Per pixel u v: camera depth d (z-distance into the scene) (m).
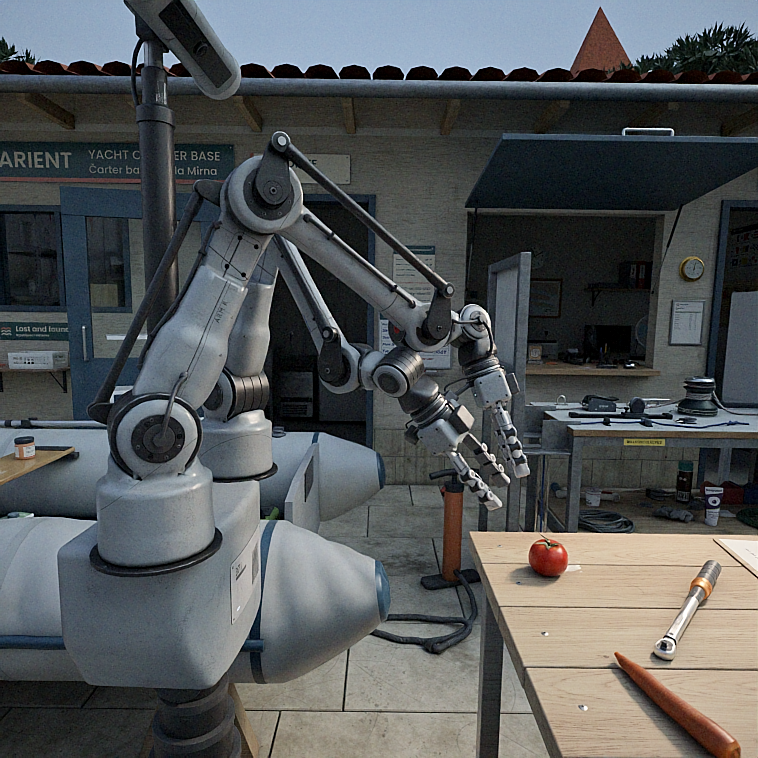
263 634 1.218
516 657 0.715
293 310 6.568
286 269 0.933
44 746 1.588
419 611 2.327
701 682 0.656
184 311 0.707
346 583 1.313
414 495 3.791
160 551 0.677
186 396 0.705
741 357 3.156
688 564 0.965
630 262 6.206
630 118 3.702
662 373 3.931
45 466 2.253
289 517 1.561
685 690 0.641
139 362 0.718
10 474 1.894
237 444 1.023
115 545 0.674
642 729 0.580
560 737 0.568
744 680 0.660
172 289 0.867
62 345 3.903
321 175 0.720
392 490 3.889
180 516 0.688
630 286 6.240
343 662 1.984
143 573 0.664
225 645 0.840
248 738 1.544
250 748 1.535
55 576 1.261
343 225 6.438
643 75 3.194
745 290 5.125
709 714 0.603
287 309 6.567
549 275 6.515
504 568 0.940
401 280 3.837
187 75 3.408
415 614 2.262
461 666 1.971
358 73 3.402
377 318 3.879
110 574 0.668
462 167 3.744
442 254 3.820
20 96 3.183
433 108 3.694
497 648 1.066
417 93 3.083
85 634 0.747
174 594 0.735
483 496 0.868
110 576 0.733
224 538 0.822
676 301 3.853
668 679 0.660
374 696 1.811
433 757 1.568
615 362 4.206
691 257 3.820
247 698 1.794
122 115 3.699
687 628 0.768
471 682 1.886
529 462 2.687
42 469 2.250
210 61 0.872
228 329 0.735
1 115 3.699
